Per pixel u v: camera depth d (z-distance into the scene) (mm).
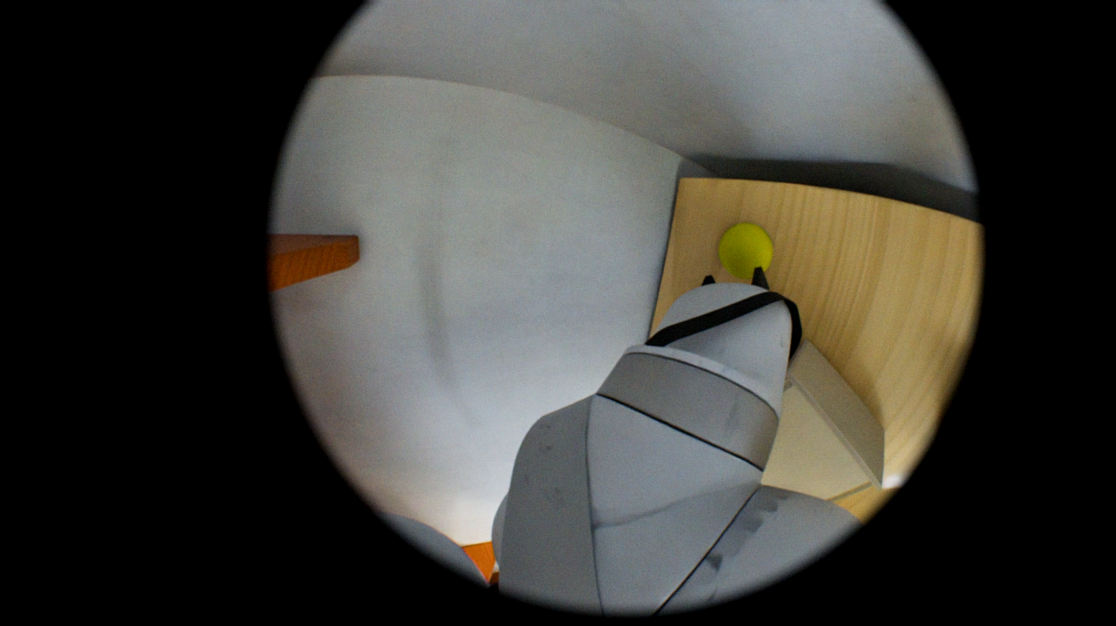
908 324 71
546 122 158
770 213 161
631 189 223
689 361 66
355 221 87
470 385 162
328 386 69
